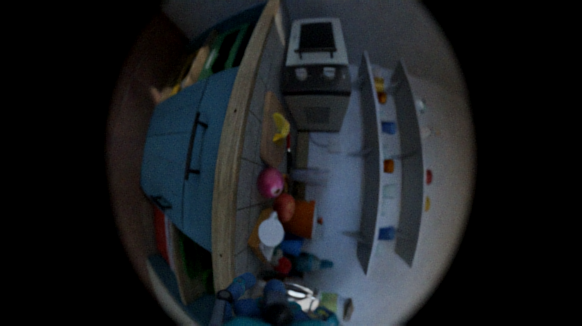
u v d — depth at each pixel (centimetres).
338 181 73.3
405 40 47.5
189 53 67.1
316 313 27.4
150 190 36.1
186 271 31.6
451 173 48.7
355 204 68.2
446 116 55.9
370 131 63.3
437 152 56.3
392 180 64.5
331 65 41.8
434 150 57.4
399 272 49.2
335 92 40.6
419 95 66.5
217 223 23.2
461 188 41.6
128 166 37.4
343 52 41.8
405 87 55.9
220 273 20.9
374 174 55.3
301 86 42.8
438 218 47.4
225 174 24.6
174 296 26.0
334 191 72.8
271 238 27.7
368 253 45.7
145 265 33.9
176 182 30.4
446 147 53.5
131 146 39.6
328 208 71.8
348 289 56.8
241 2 46.7
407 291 41.5
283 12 42.9
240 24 54.4
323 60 43.0
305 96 45.6
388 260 54.4
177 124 35.5
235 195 24.6
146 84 44.3
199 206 26.3
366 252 48.2
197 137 30.5
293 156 75.7
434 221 48.4
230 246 21.9
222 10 49.2
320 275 63.8
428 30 30.1
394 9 33.6
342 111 50.9
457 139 49.3
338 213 69.7
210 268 43.7
